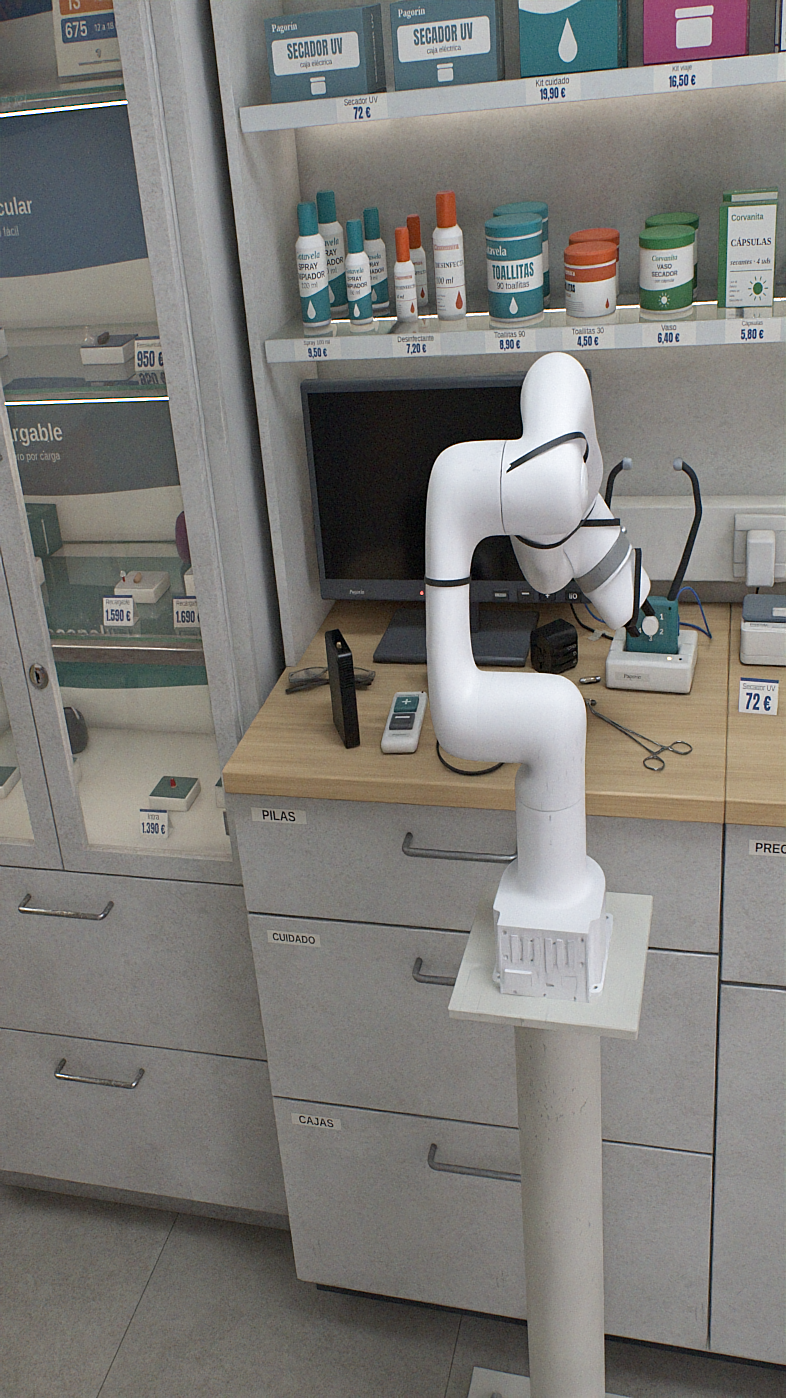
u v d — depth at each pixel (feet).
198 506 5.664
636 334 5.365
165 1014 6.919
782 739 5.374
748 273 5.365
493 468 4.181
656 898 5.368
